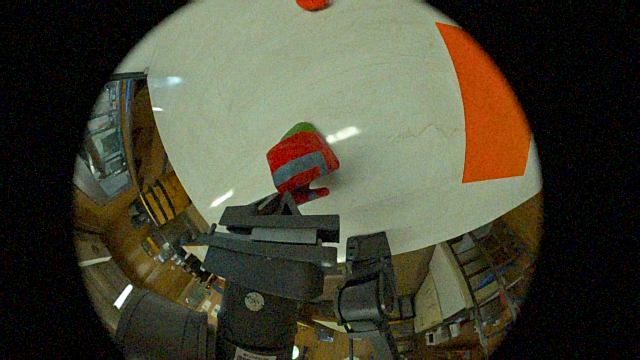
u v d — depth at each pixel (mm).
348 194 230
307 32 78
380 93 121
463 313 270
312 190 176
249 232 82
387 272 169
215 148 247
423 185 173
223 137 226
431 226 207
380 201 218
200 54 93
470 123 71
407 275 1429
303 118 175
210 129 219
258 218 72
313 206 267
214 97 171
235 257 64
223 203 353
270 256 57
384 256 205
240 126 204
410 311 1466
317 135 161
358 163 194
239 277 56
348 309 148
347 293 170
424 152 144
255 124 197
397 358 95
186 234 2578
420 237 231
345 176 213
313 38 86
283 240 63
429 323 784
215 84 152
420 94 96
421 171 163
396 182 189
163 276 1610
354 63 103
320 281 75
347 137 176
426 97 94
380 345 115
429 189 172
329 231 64
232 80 147
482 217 132
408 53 60
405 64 76
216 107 185
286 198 114
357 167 198
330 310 2349
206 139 238
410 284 1553
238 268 59
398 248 267
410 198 195
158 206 867
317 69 122
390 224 238
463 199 146
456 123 89
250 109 181
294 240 62
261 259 60
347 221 265
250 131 207
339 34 73
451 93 65
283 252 57
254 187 281
